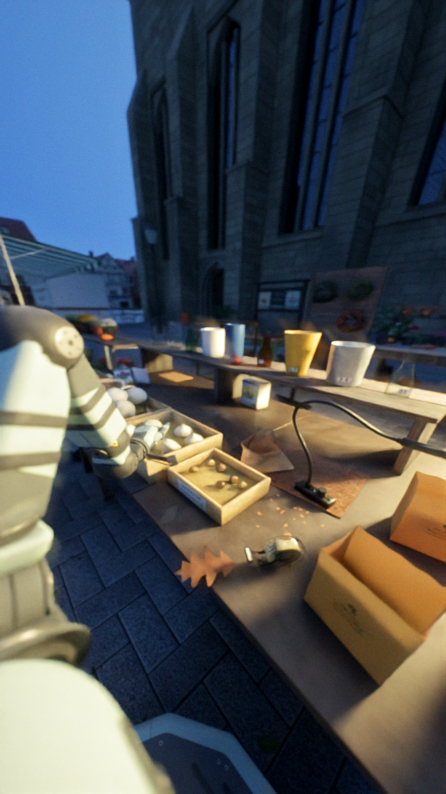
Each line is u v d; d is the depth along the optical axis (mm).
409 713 279
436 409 617
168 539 489
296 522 525
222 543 477
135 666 762
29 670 136
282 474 671
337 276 2818
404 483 647
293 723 664
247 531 503
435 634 347
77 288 9343
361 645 309
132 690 715
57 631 166
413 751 255
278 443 823
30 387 215
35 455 218
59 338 240
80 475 1609
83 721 123
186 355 1248
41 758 107
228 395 1199
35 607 193
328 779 584
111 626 856
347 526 517
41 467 227
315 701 287
